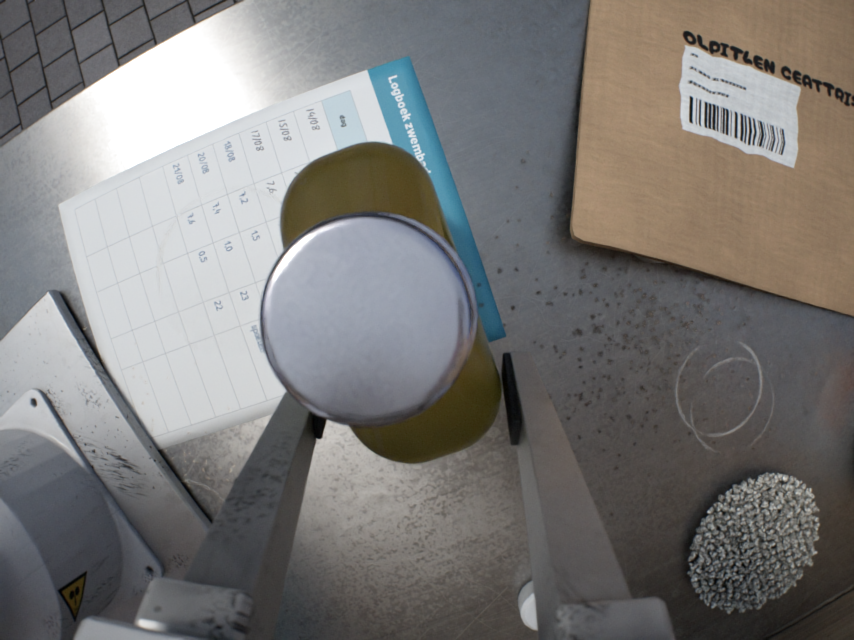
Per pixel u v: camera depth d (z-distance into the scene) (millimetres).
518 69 284
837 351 292
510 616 305
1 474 229
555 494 117
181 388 298
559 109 286
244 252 292
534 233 290
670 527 300
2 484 224
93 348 297
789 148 279
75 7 1135
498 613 305
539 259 291
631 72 275
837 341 292
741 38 277
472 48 284
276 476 120
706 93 277
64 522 244
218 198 291
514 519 300
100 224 292
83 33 1140
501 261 291
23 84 1149
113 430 289
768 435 296
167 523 292
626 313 292
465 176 289
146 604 83
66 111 288
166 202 291
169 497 291
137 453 290
